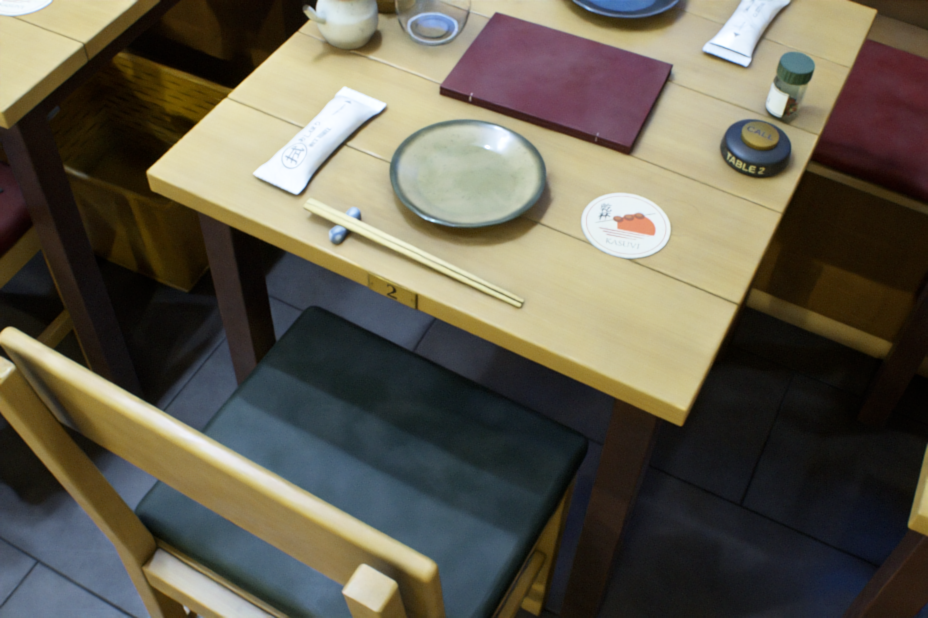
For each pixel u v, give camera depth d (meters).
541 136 1.144
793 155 1.139
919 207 1.532
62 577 1.539
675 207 1.082
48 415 0.870
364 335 1.285
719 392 1.793
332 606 1.065
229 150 1.114
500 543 1.116
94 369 1.618
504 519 1.134
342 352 1.268
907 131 1.570
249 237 1.195
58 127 1.952
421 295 1.000
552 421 1.218
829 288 1.765
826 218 1.667
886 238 1.637
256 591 1.083
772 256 1.777
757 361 1.837
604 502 1.161
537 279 1.014
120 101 2.024
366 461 1.174
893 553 1.032
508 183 1.082
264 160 1.106
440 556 1.104
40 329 1.829
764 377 1.816
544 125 1.149
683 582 1.570
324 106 1.163
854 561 1.599
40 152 1.268
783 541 1.618
